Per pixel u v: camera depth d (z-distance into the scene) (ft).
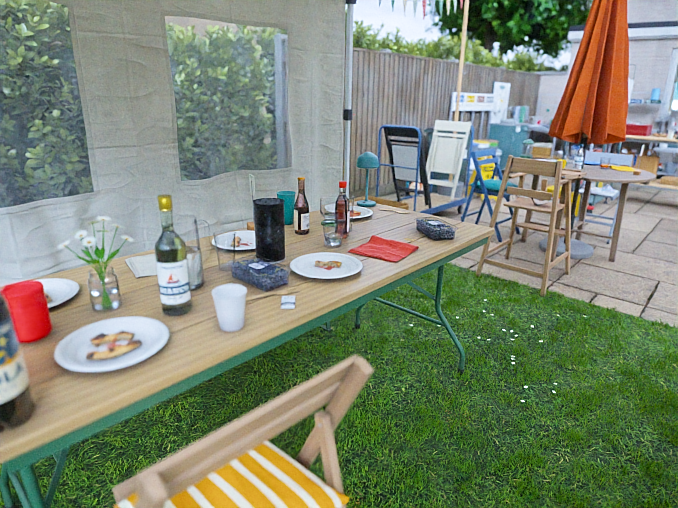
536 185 13.100
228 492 2.869
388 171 19.702
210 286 4.244
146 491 1.804
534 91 29.636
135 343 3.138
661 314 9.189
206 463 2.266
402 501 4.824
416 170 13.975
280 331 3.574
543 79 29.927
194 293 4.088
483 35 42.000
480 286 10.224
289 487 2.942
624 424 5.993
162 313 3.703
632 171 11.850
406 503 4.800
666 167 24.753
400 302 9.497
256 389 6.666
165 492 1.813
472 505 4.632
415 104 19.957
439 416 6.152
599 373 7.079
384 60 17.733
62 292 4.046
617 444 5.636
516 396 6.580
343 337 8.006
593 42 10.864
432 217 6.816
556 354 7.684
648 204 19.336
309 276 4.374
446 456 5.453
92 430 2.613
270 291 4.159
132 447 5.493
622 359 7.539
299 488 2.942
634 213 17.705
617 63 10.864
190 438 5.672
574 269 11.625
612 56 10.684
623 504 4.766
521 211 17.587
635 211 18.045
